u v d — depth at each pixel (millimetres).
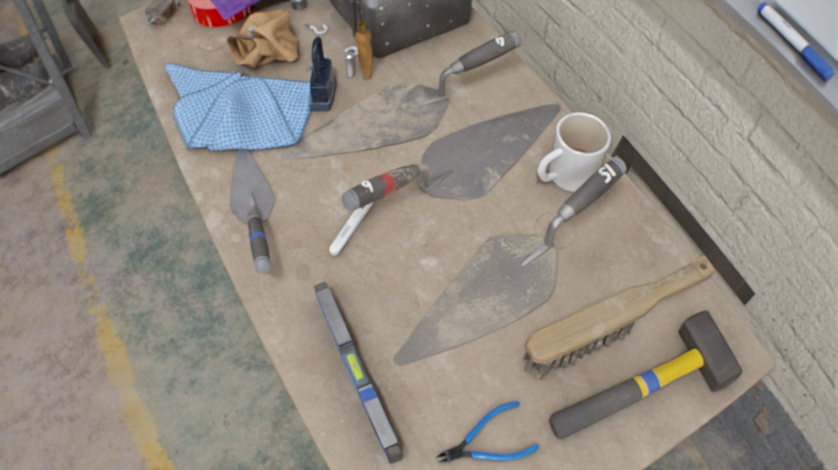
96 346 1721
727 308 963
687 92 1098
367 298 969
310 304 963
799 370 1126
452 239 1016
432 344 935
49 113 2059
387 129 1112
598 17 1217
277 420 1640
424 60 1191
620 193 1058
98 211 1931
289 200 1047
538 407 894
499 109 1137
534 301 966
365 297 969
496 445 869
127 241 1881
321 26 1236
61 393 1652
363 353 929
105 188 1972
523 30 1476
